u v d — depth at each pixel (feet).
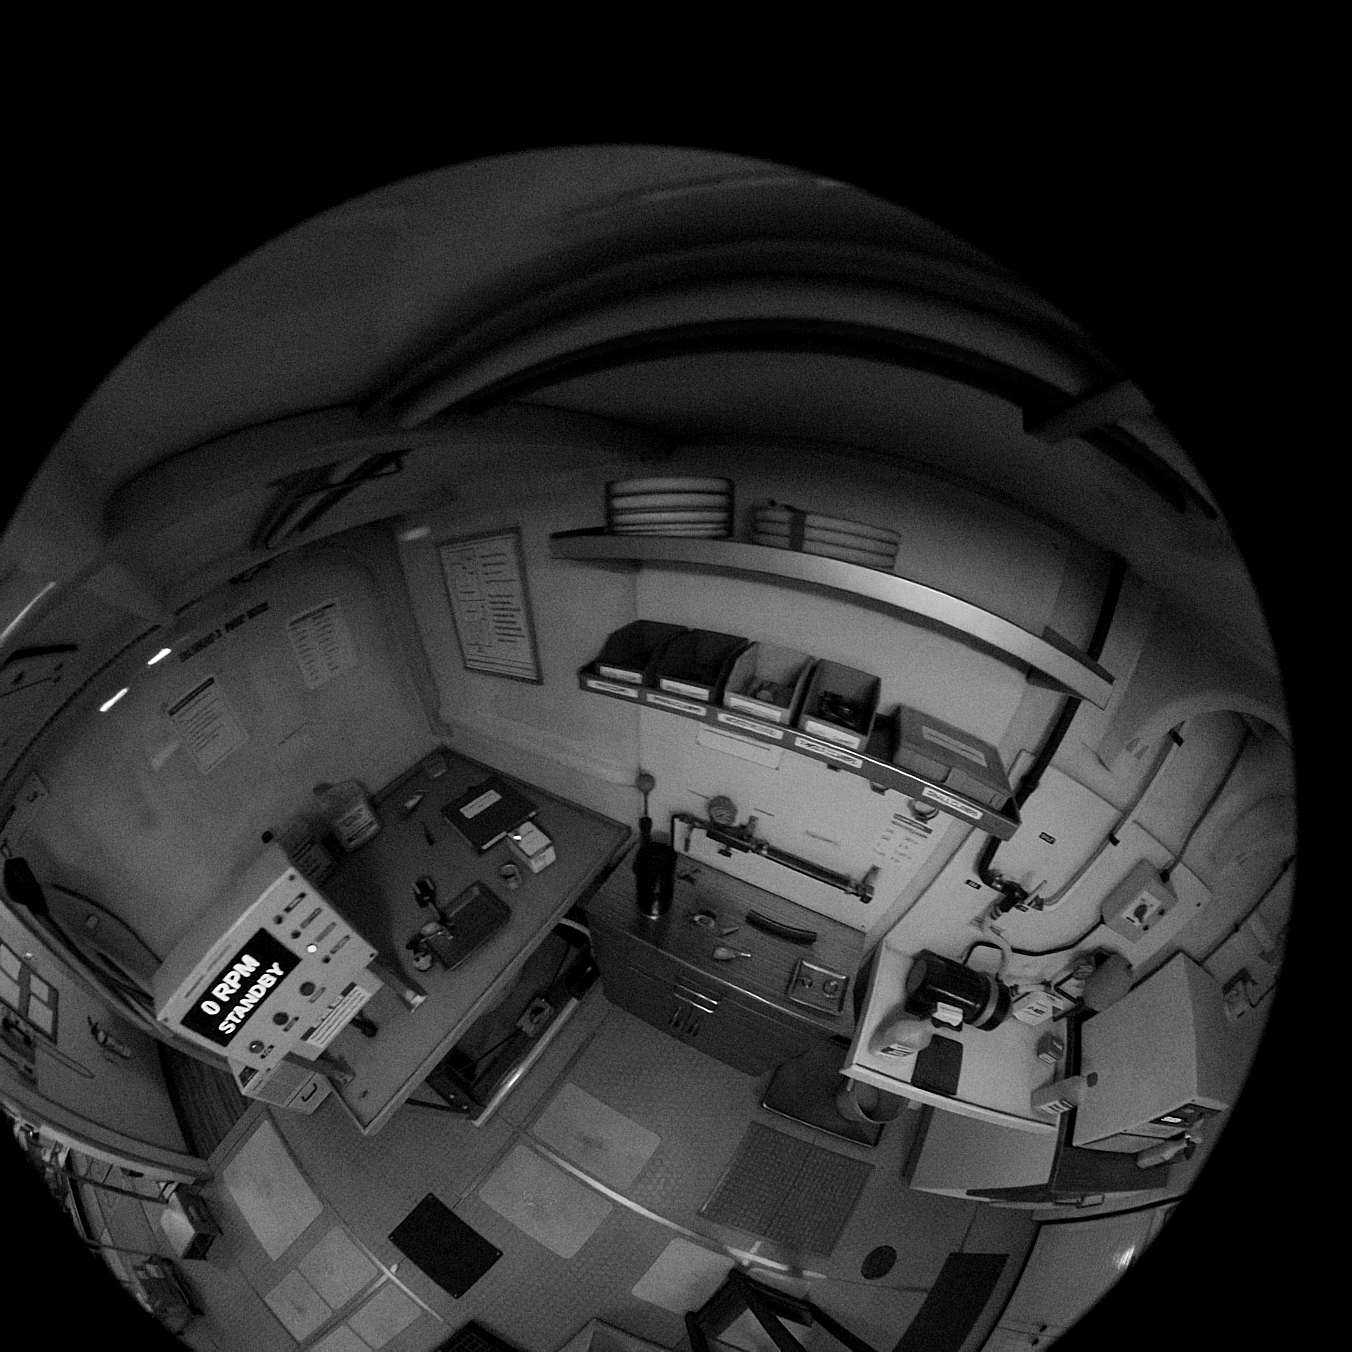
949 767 1.337
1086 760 1.107
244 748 2.889
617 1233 3.038
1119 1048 0.901
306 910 1.663
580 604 2.661
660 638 2.360
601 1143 3.999
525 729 4.068
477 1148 3.879
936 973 2.255
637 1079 4.655
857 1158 3.329
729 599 2.003
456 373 0.396
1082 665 0.570
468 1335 1.484
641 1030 5.182
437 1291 2.079
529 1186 3.523
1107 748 0.917
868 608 1.569
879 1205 2.686
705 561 1.250
